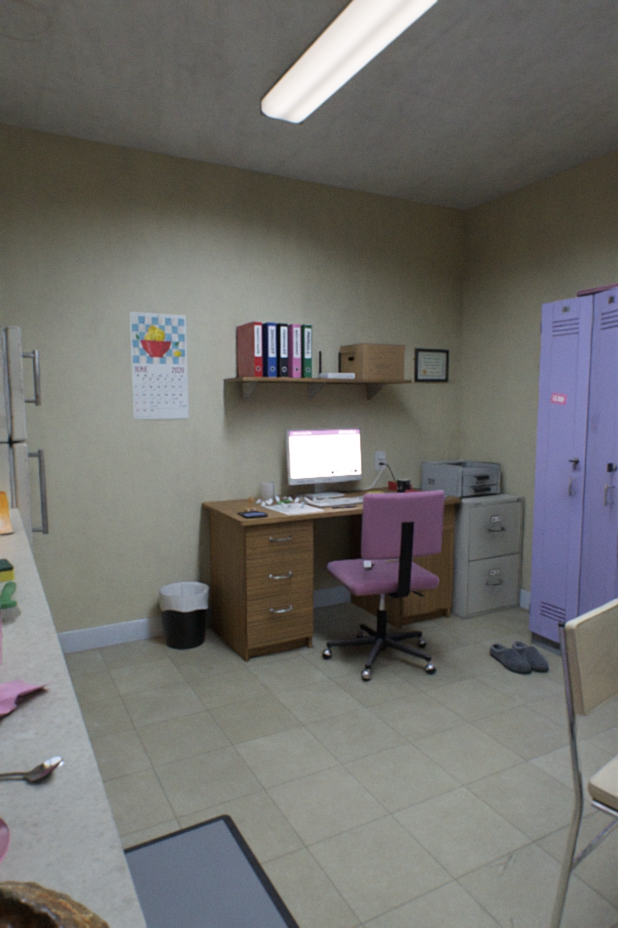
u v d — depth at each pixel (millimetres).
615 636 1476
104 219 3082
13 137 2859
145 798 2026
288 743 2349
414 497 2735
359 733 2418
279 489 3702
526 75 2428
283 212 3530
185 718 2537
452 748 2312
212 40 2186
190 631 3228
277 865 1732
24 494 2354
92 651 3222
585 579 2918
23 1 1970
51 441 3072
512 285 3819
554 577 3105
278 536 3073
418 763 2217
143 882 1664
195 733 2422
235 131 2923
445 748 2312
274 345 3288
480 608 3736
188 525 3455
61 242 3000
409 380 3704
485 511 3673
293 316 3627
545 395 3088
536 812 1951
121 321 3171
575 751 1397
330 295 3729
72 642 3207
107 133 2940
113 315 3149
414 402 4111
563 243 3470
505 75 2428
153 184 3176
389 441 4048
